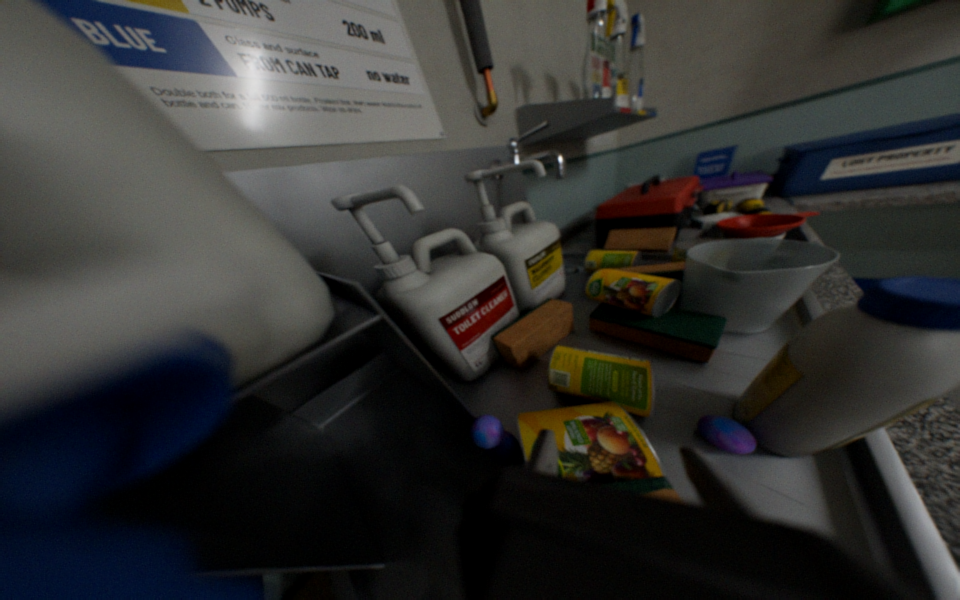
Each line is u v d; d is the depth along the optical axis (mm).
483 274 294
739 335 308
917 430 189
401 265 249
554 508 73
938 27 598
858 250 927
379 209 364
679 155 1043
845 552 55
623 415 194
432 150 413
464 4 362
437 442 271
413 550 191
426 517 209
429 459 256
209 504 127
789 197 748
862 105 724
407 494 230
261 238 87
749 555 55
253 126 249
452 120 430
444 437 275
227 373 59
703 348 270
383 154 354
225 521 126
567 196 861
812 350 138
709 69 843
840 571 51
